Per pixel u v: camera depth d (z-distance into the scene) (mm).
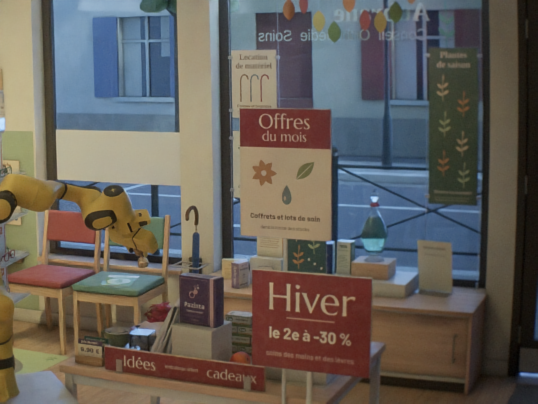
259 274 2485
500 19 5457
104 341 3724
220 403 3431
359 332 2373
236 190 6470
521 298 5568
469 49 5656
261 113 3215
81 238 6797
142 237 3751
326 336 2415
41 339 6801
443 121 5777
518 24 5405
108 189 3683
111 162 6960
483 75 5669
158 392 3546
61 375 6043
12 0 7035
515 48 5432
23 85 7061
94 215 3668
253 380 3361
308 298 2428
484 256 5763
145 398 5608
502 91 5495
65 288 6437
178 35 6448
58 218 6900
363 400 5411
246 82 6361
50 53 7089
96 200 3690
